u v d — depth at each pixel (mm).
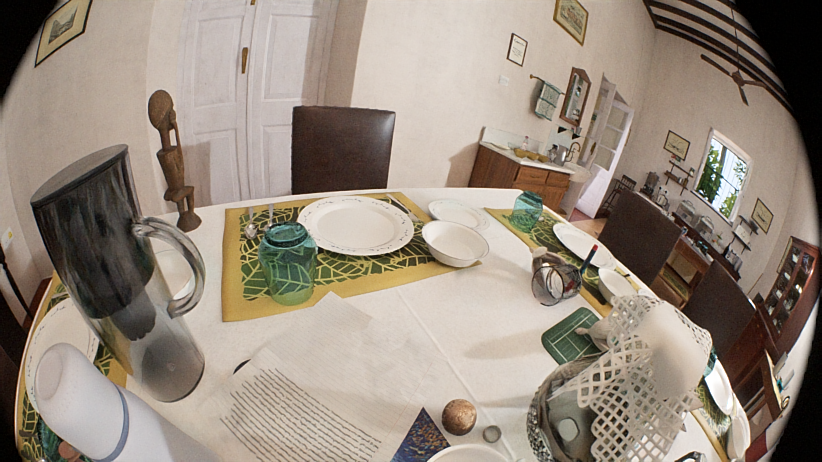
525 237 728
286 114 1497
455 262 519
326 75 1445
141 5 379
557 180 1992
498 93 1733
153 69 719
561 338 420
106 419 56
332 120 854
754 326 708
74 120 488
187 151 1290
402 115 1564
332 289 438
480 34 1354
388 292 459
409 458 240
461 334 407
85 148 639
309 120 821
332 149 909
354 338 366
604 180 3314
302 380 297
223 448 201
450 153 1914
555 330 436
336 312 402
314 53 1312
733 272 1576
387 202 745
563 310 491
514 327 434
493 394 323
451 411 266
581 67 1851
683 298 1721
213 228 518
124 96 666
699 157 2101
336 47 1296
